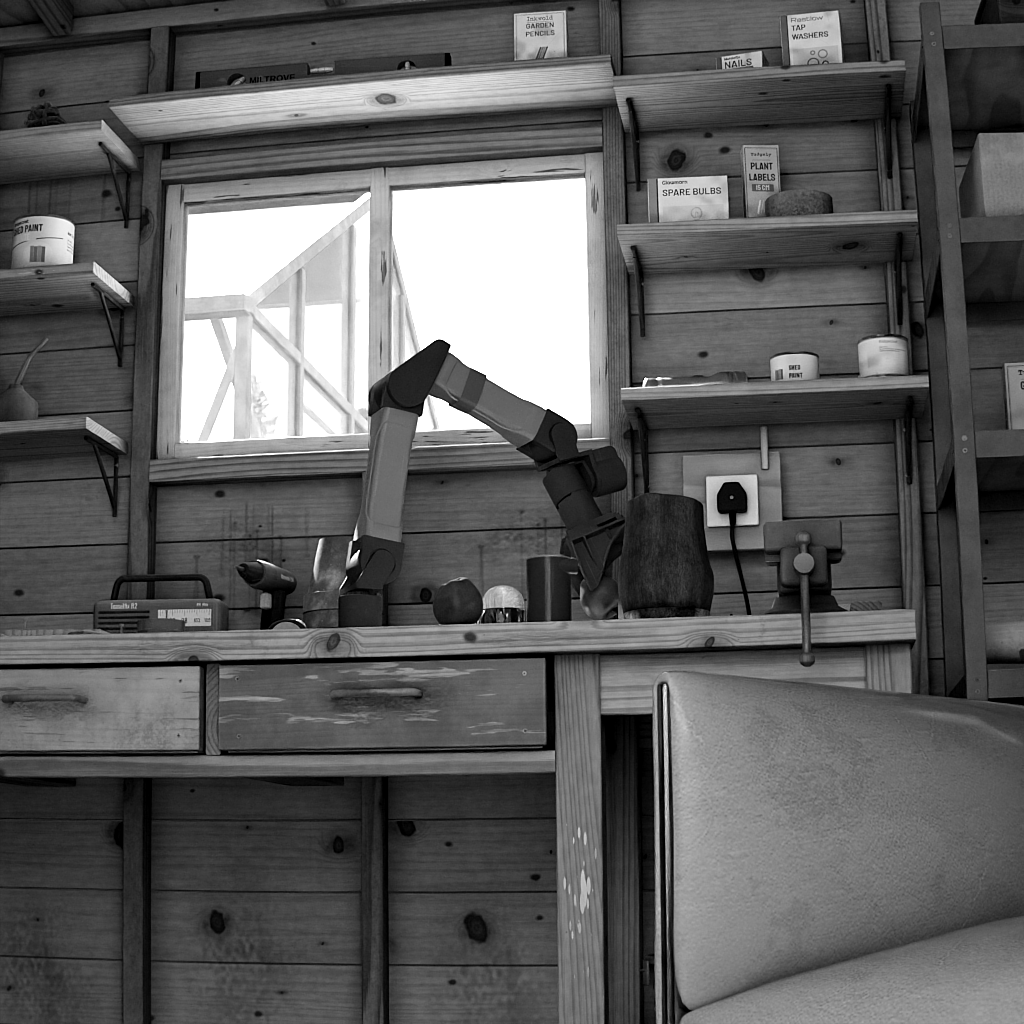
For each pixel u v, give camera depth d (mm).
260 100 3165
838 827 1639
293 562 3203
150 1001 3097
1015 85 2910
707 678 1656
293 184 3320
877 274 3130
